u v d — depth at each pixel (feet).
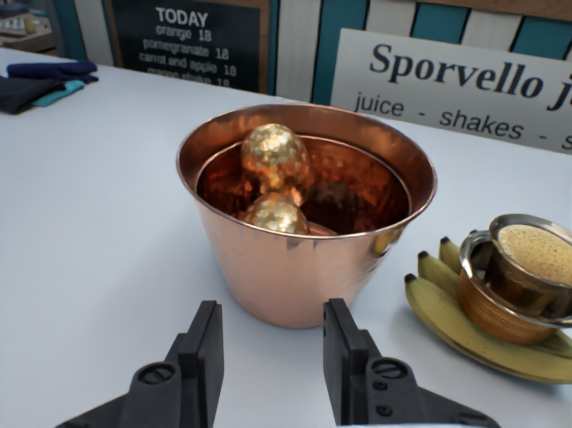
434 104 2.763
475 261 1.096
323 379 1.006
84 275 1.245
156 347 1.053
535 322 0.830
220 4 2.835
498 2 2.259
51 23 3.453
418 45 2.573
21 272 1.238
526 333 0.899
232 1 2.794
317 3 2.637
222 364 0.453
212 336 0.382
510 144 2.224
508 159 2.070
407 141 1.110
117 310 1.143
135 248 1.359
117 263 1.296
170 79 2.774
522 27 2.314
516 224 0.982
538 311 1.029
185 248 1.374
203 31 3.005
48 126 2.080
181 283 1.243
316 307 1.009
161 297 1.192
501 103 2.604
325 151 1.323
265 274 0.900
